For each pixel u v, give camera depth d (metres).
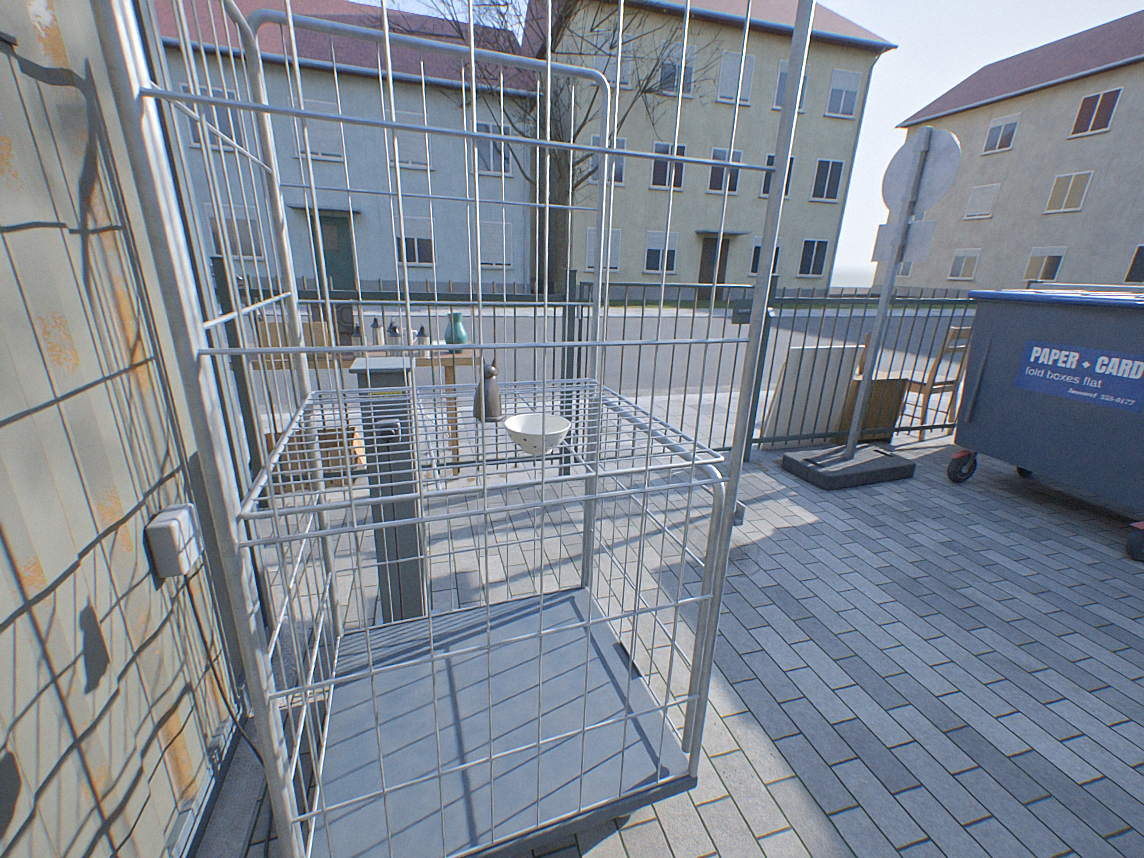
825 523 2.603
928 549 2.398
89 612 0.817
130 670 0.944
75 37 0.889
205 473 0.599
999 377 2.863
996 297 2.807
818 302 3.175
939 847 1.168
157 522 0.989
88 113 0.904
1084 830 1.223
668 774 1.118
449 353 2.828
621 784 1.052
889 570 2.217
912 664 1.694
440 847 0.969
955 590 2.098
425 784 1.081
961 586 2.126
